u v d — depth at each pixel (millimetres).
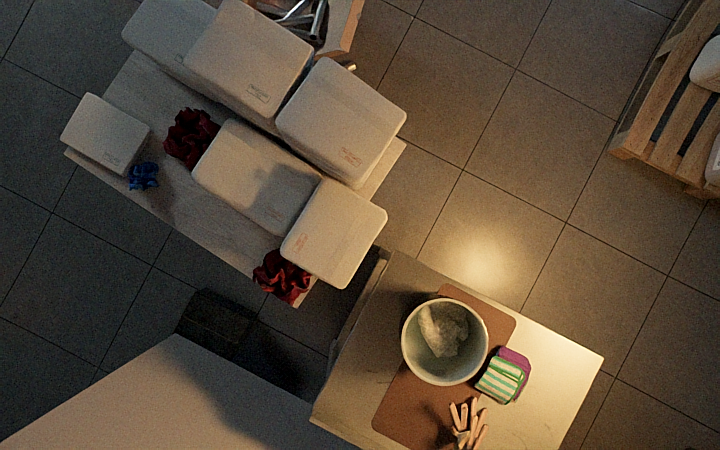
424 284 1486
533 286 2333
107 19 2369
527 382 1459
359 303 2112
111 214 2343
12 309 2332
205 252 2338
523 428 1474
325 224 1286
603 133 2351
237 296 2332
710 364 2322
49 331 2329
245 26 1136
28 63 2363
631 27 2365
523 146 2350
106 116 1500
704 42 2217
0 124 2356
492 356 1477
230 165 1357
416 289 1485
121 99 1534
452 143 2351
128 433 1287
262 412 1803
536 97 2357
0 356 2326
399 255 1488
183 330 2164
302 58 1136
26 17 2369
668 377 2320
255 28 1136
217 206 1524
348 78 1129
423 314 1428
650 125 2207
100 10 2370
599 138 2351
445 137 2352
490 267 2335
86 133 1499
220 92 1208
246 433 1598
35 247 2339
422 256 2337
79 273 2336
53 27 2368
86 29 2368
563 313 2329
